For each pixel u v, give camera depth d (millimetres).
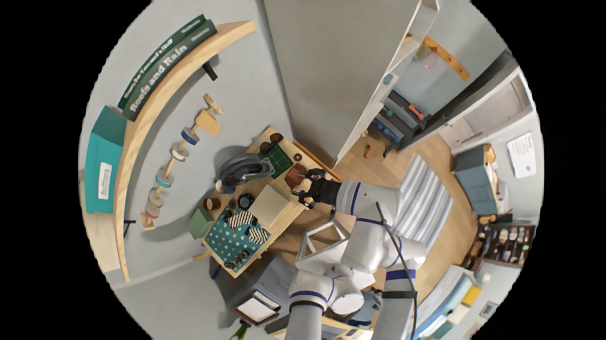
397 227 1431
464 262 1122
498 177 699
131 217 169
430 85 698
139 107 68
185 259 739
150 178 250
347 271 607
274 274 968
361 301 381
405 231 1413
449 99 627
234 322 509
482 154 858
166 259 458
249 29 109
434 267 1233
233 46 243
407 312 119
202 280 719
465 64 271
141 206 226
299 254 818
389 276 226
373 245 244
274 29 256
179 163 366
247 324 509
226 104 408
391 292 182
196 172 483
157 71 63
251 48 296
